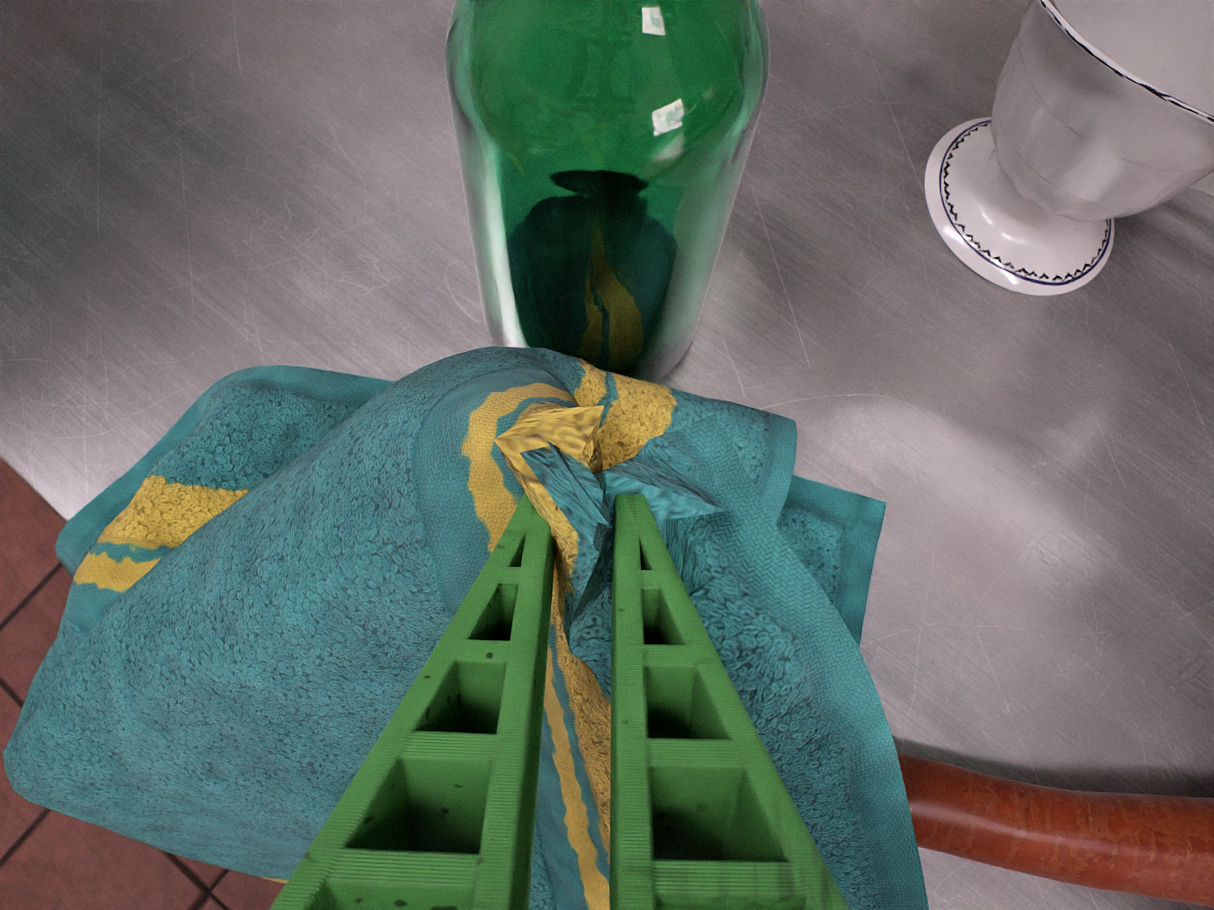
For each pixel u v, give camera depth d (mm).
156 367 274
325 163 299
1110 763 247
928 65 321
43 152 297
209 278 284
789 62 319
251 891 1038
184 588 199
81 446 265
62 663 249
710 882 77
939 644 256
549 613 128
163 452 261
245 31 315
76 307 280
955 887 235
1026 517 269
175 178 295
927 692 252
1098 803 224
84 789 236
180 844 269
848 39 323
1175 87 262
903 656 255
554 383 171
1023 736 248
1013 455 275
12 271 283
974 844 222
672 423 245
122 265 285
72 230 288
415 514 157
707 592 140
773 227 297
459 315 283
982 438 276
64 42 312
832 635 142
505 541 122
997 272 291
